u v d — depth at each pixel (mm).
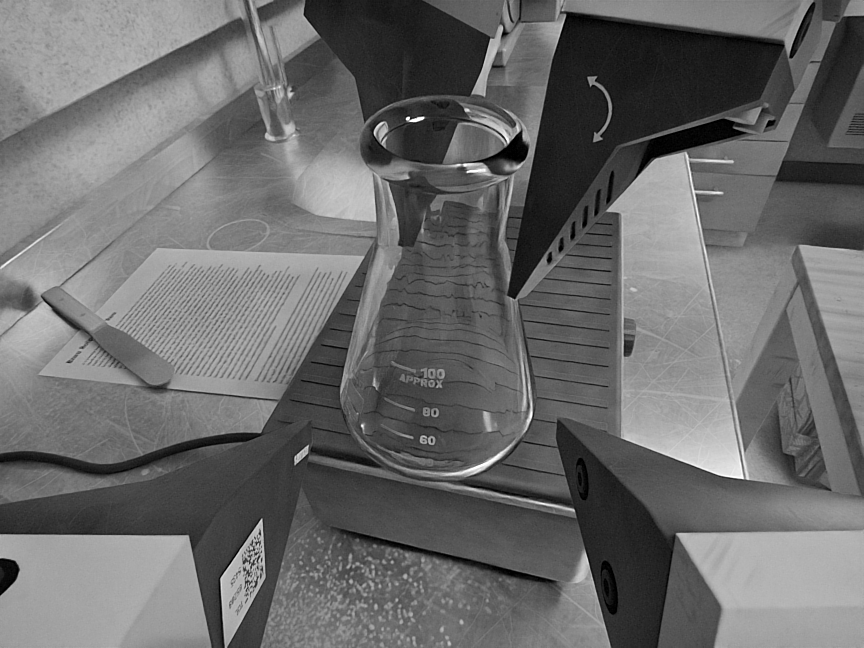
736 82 82
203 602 68
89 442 364
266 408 373
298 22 901
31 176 490
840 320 435
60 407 391
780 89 91
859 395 379
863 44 1664
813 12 84
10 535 65
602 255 297
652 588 70
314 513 285
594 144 101
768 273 1776
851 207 2019
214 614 71
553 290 278
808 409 1125
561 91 101
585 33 95
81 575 59
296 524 306
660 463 90
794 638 54
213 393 388
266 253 519
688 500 74
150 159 602
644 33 89
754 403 620
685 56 86
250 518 85
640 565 74
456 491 209
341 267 490
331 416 230
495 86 815
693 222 496
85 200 536
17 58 421
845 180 2135
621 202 533
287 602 273
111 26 501
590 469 98
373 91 132
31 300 485
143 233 574
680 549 62
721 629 54
